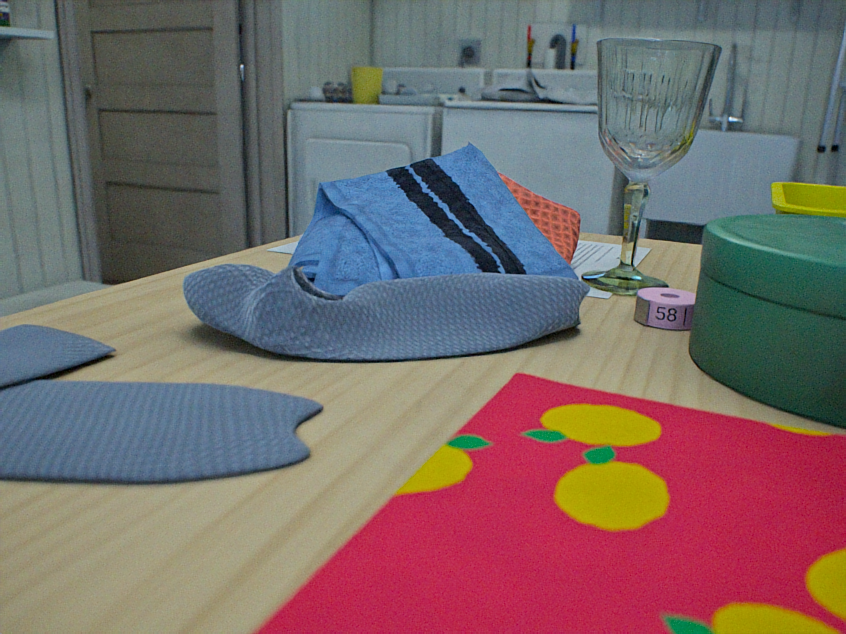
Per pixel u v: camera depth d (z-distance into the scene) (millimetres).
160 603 181
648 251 653
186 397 296
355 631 171
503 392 317
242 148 3040
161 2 2990
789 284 299
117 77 3196
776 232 355
